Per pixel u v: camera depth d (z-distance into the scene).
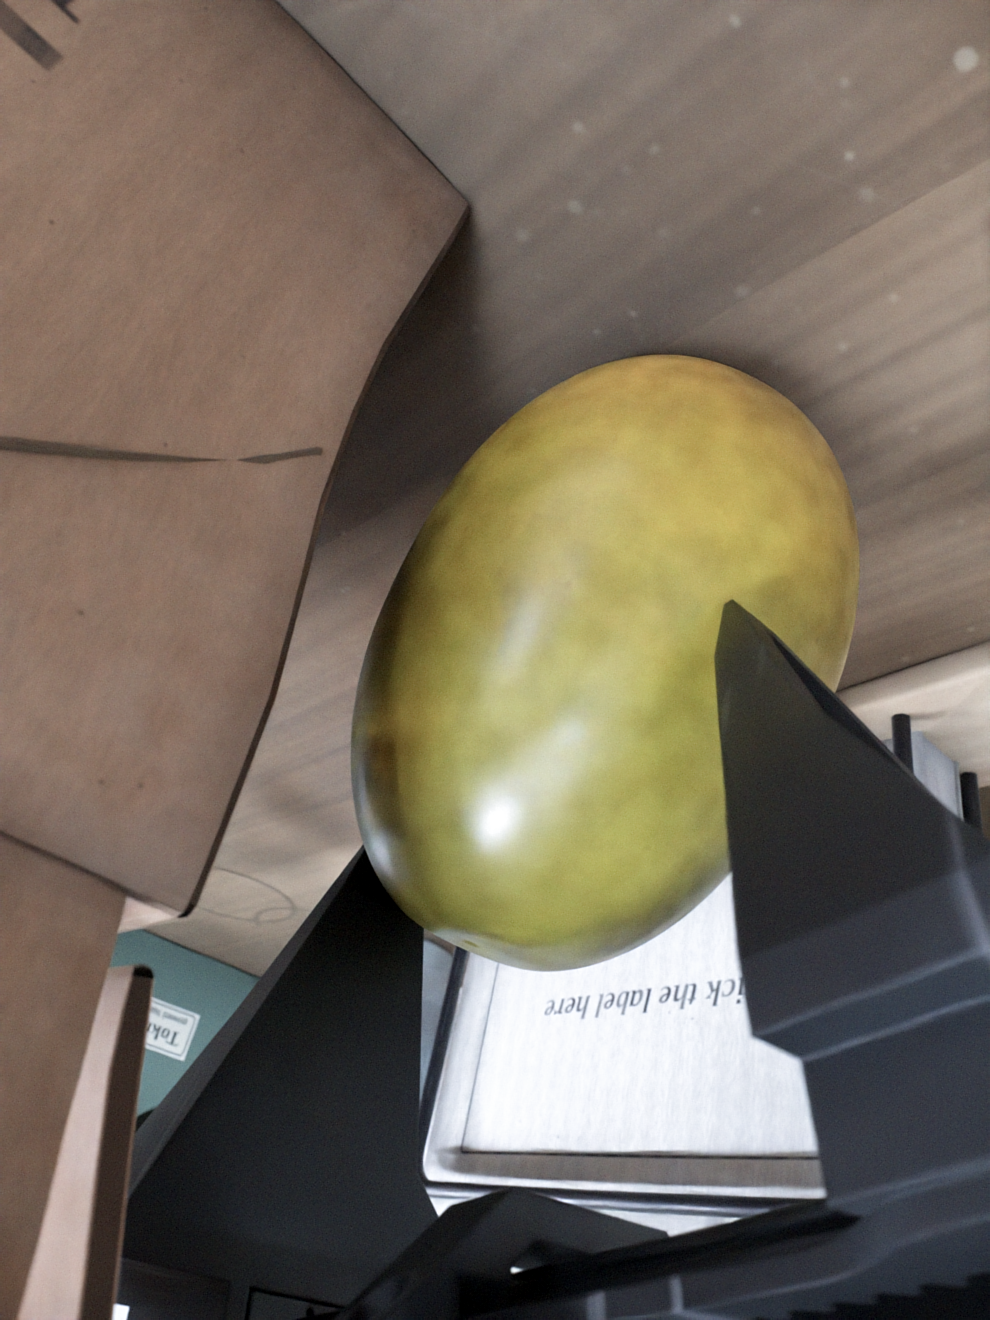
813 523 0.154
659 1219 0.247
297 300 0.141
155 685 0.103
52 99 0.117
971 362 0.188
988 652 0.248
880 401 0.199
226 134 0.138
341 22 0.158
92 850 0.093
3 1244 0.069
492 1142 0.304
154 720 0.102
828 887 0.075
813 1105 0.071
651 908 0.150
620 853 0.144
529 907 0.146
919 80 0.149
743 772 0.098
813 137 0.159
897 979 0.065
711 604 0.144
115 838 0.095
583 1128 0.281
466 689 0.145
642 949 0.301
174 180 0.128
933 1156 0.063
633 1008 0.291
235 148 0.139
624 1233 0.111
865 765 0.084
